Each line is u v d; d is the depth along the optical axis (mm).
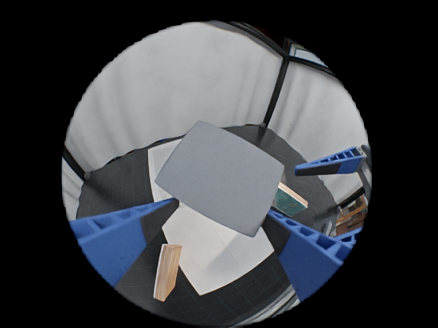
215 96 478
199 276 178
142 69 173
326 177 460
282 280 153
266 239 264
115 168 355
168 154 450
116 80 134
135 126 356
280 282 149
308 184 443
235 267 205
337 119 242
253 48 229
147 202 297
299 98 431
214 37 152
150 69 195
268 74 417
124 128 335
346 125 194
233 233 276
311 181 463
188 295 126
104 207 228
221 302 117
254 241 261
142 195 308
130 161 397
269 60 312
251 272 192
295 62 241
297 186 422
